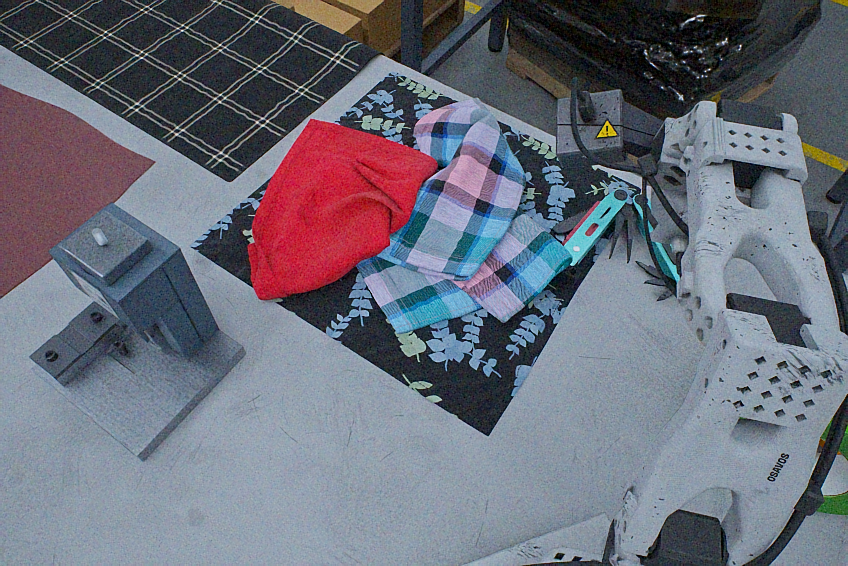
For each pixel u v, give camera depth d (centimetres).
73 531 44.6
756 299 28.5
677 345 54.0
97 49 73.2
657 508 30.0
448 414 50.1
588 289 56.9
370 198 57.5
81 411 49.0
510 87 200.1
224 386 50.9
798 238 30.5
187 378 49.7
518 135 67.3
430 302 54.9
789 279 29.9
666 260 57.0
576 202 62.4
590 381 51.9
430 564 44.0
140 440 46.9
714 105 35.5
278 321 54.3
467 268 55.2
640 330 54.7
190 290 46.2
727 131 33.7
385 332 53.8
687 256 31.1
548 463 48.1
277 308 55.0
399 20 187.3
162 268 42.6
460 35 183.3
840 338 25.6
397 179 60.1
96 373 49.7
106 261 40.7
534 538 43.7
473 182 59.9
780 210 31.6
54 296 55.1
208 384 49.8
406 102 69.7
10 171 62.7
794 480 27.6
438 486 47.0
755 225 30.9
